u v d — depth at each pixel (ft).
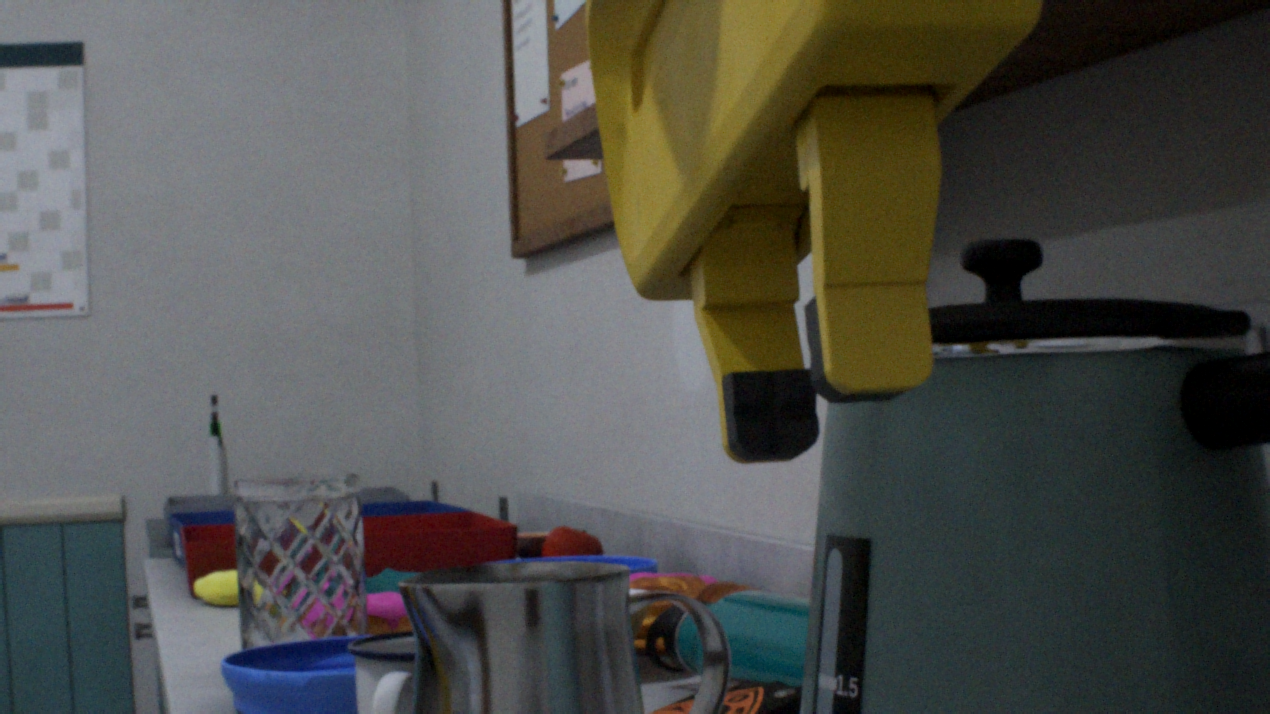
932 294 4.210
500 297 8.838
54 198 10.773
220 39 11.021
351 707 3.771
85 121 10.827
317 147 11.176
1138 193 3.317
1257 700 1.567
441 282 10.373
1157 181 3.251
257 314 11.098
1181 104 3.156
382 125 11.273
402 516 7.322
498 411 8.996
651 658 4.111
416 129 11.004
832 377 1.027
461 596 2.306
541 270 7.986
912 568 1.586
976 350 1.566
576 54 7.061
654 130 1.344
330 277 11.205
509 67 8.150
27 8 10.728
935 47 0.923
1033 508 1.537
